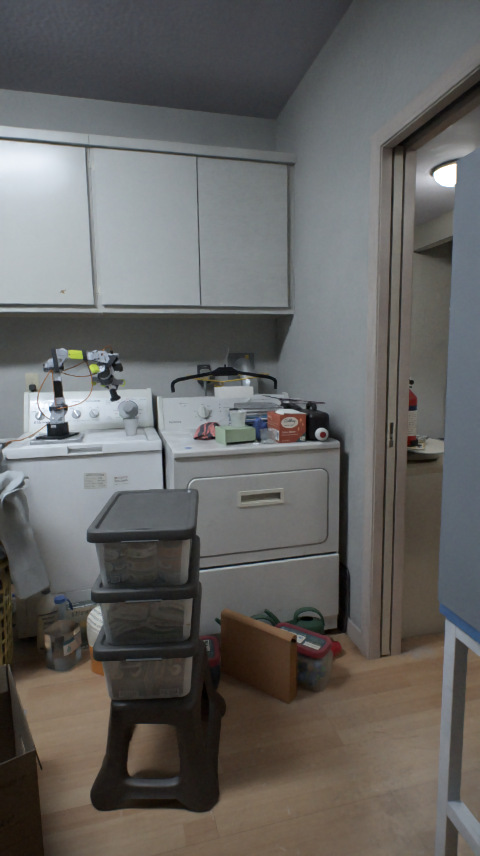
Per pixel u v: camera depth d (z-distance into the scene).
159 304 2.490
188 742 1.379
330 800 1.390
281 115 2.742
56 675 1.966
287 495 2.065
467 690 1.838
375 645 2.029
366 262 1.905
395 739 1.608
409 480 2.082
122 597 1.319
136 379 2.832
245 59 2.264
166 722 1.377
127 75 2.375
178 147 2.403
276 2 1.906
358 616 2.122
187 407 2.563
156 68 2.322
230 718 1.714
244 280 2.584
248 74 2.384
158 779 1.398
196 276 2.518
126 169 2.368
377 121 1.778
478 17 1.278
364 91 1.856
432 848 1.249
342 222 2.085
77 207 2.335
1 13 1.941
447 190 3.345
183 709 1.376
